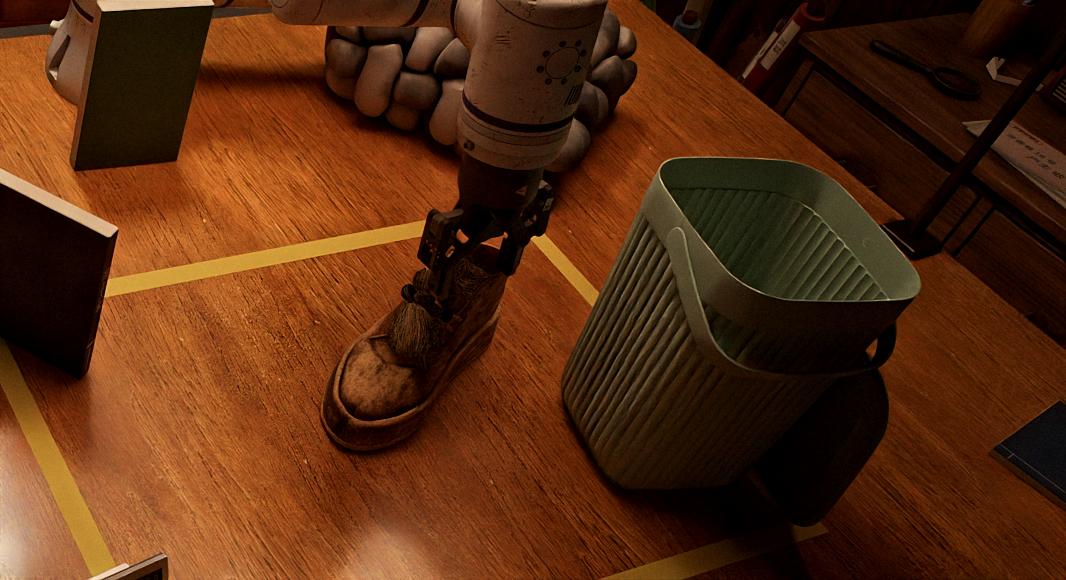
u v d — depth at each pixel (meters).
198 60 1.520
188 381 1.355
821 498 1.282
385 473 1.305
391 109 1.718
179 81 1.533
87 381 1.332
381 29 1.661
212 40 1.847
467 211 1.225
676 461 1.282
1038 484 1.430
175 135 1.593
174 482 1.254
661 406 1.238
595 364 1.326
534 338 1.489
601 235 1.653
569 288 1.565
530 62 1.092
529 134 1.137
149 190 1.576
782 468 1.339
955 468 1.440
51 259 1.251
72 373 1.330
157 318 1.416
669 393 1.225
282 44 1.868
